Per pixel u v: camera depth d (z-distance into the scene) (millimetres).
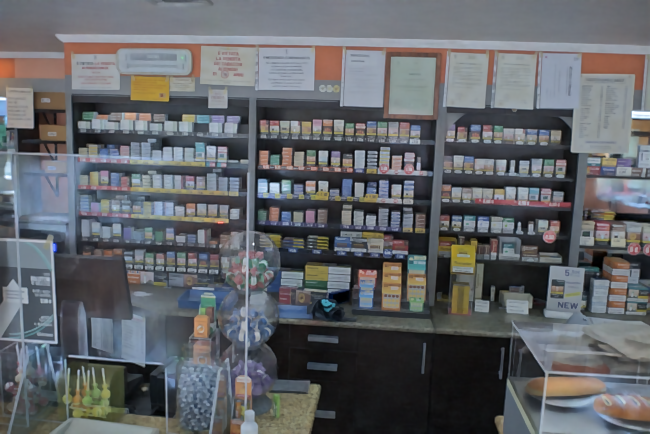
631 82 3081
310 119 3585
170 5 2385
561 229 3429
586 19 2420
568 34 2795
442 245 3398
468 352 3018
